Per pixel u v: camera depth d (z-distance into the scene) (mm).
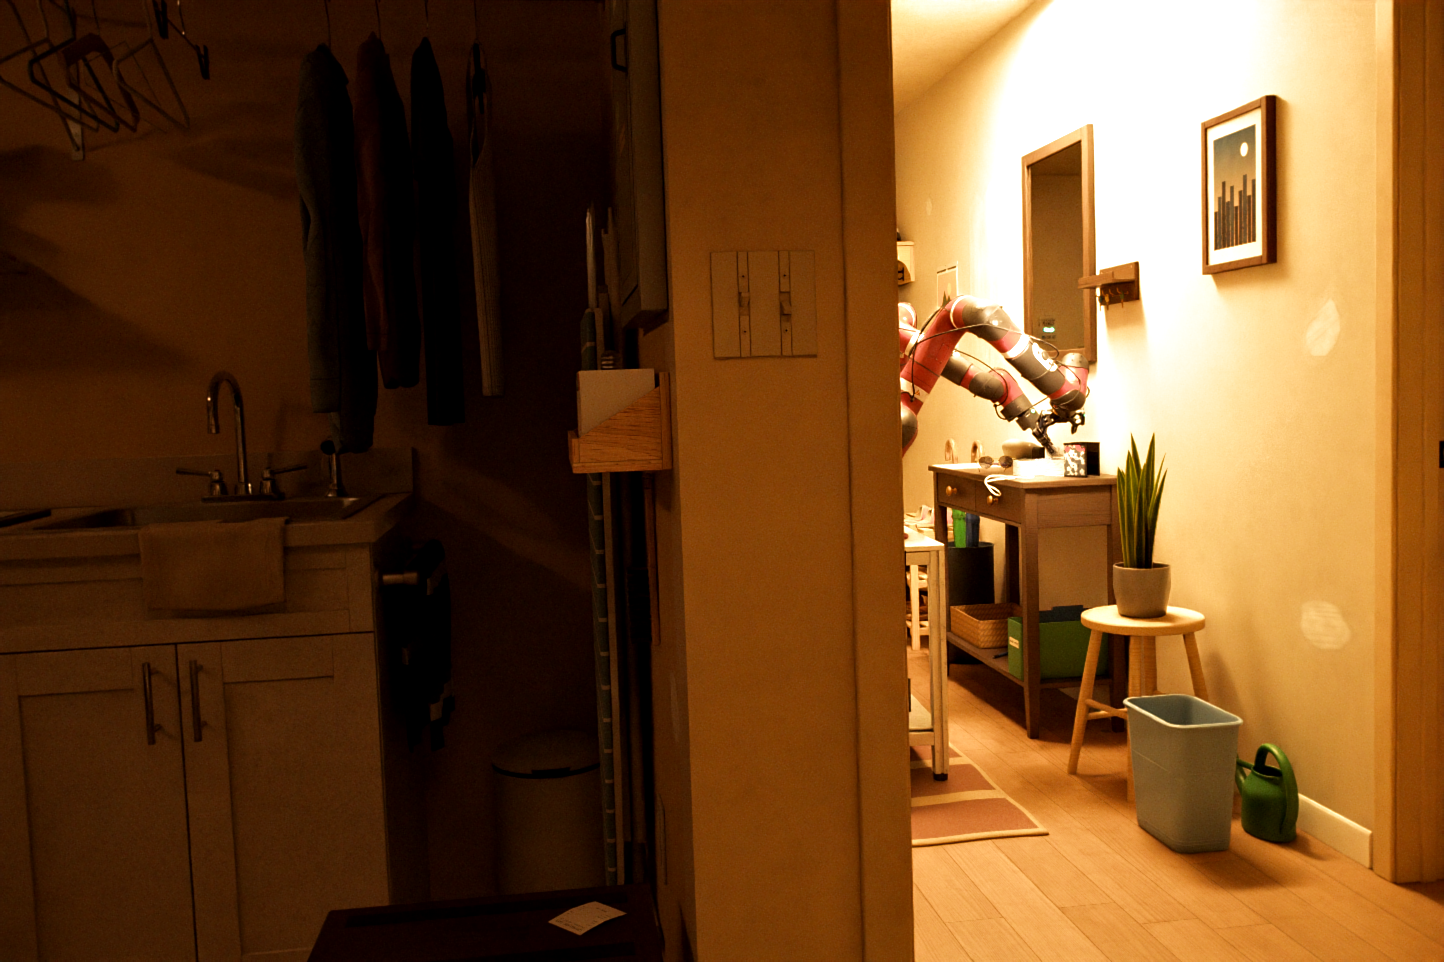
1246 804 2954
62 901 2062
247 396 2620
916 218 5829
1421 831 2631
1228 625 3262
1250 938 2405
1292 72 2879
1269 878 2687
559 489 2724
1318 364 2830
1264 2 2977
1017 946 2406
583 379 1406
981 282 4995
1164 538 3585
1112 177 3810
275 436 2634
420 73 2129
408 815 2426
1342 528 2770
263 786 2095
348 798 2108
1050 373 3593
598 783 2545
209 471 2531
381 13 2607
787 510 1368
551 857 2495
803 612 1378
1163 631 3180
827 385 1365
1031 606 3758
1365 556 2696
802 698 1384
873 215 1346
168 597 2019
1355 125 2665
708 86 1325
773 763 1385
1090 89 3934
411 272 2497
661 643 1698
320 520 2085
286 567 2069
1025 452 4375
